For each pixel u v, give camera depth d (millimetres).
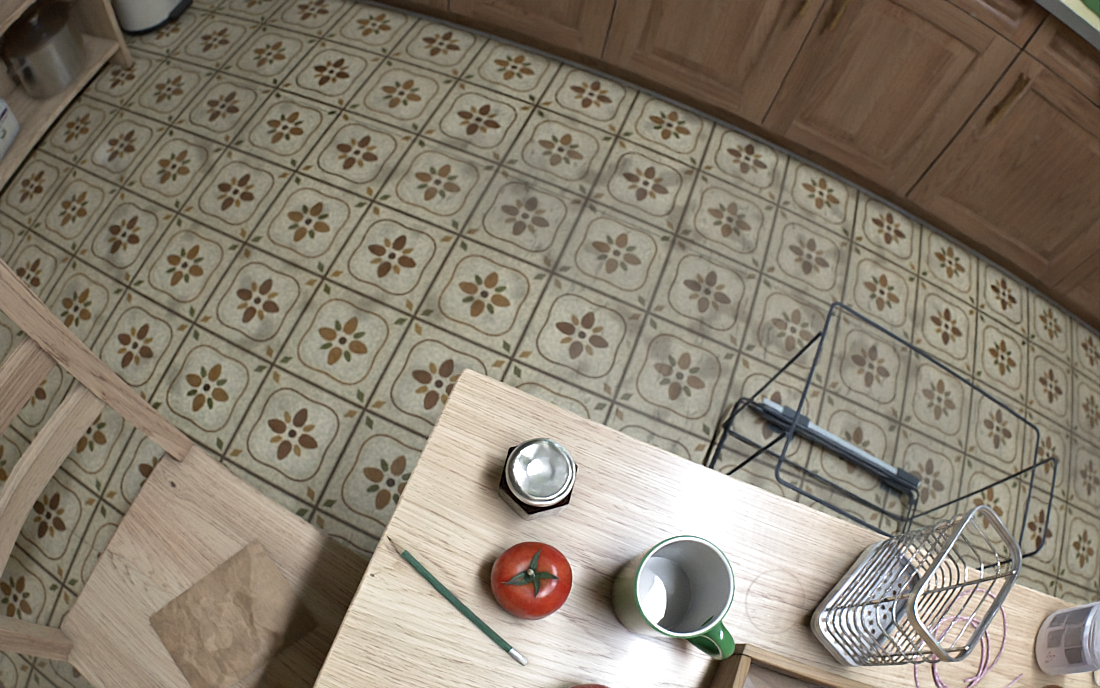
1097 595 1355
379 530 1275
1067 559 1396
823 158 1768
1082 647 487
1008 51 1137
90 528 1170
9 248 1403
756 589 578
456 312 1487
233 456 1291
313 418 1350
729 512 607
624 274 1577
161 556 780
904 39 1266
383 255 1523
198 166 1571
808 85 1509
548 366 1461
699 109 1813
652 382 1474
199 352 1372
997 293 1728
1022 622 580
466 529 574
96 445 1247
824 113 1561
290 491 1281
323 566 813
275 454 1307
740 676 495
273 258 1488
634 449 622
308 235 1523
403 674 514
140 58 1719
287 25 1816
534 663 532
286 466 1300
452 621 539
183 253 1465
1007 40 1117
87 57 1541
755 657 509
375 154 1639
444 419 613
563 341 1489
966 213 1594
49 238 1432
